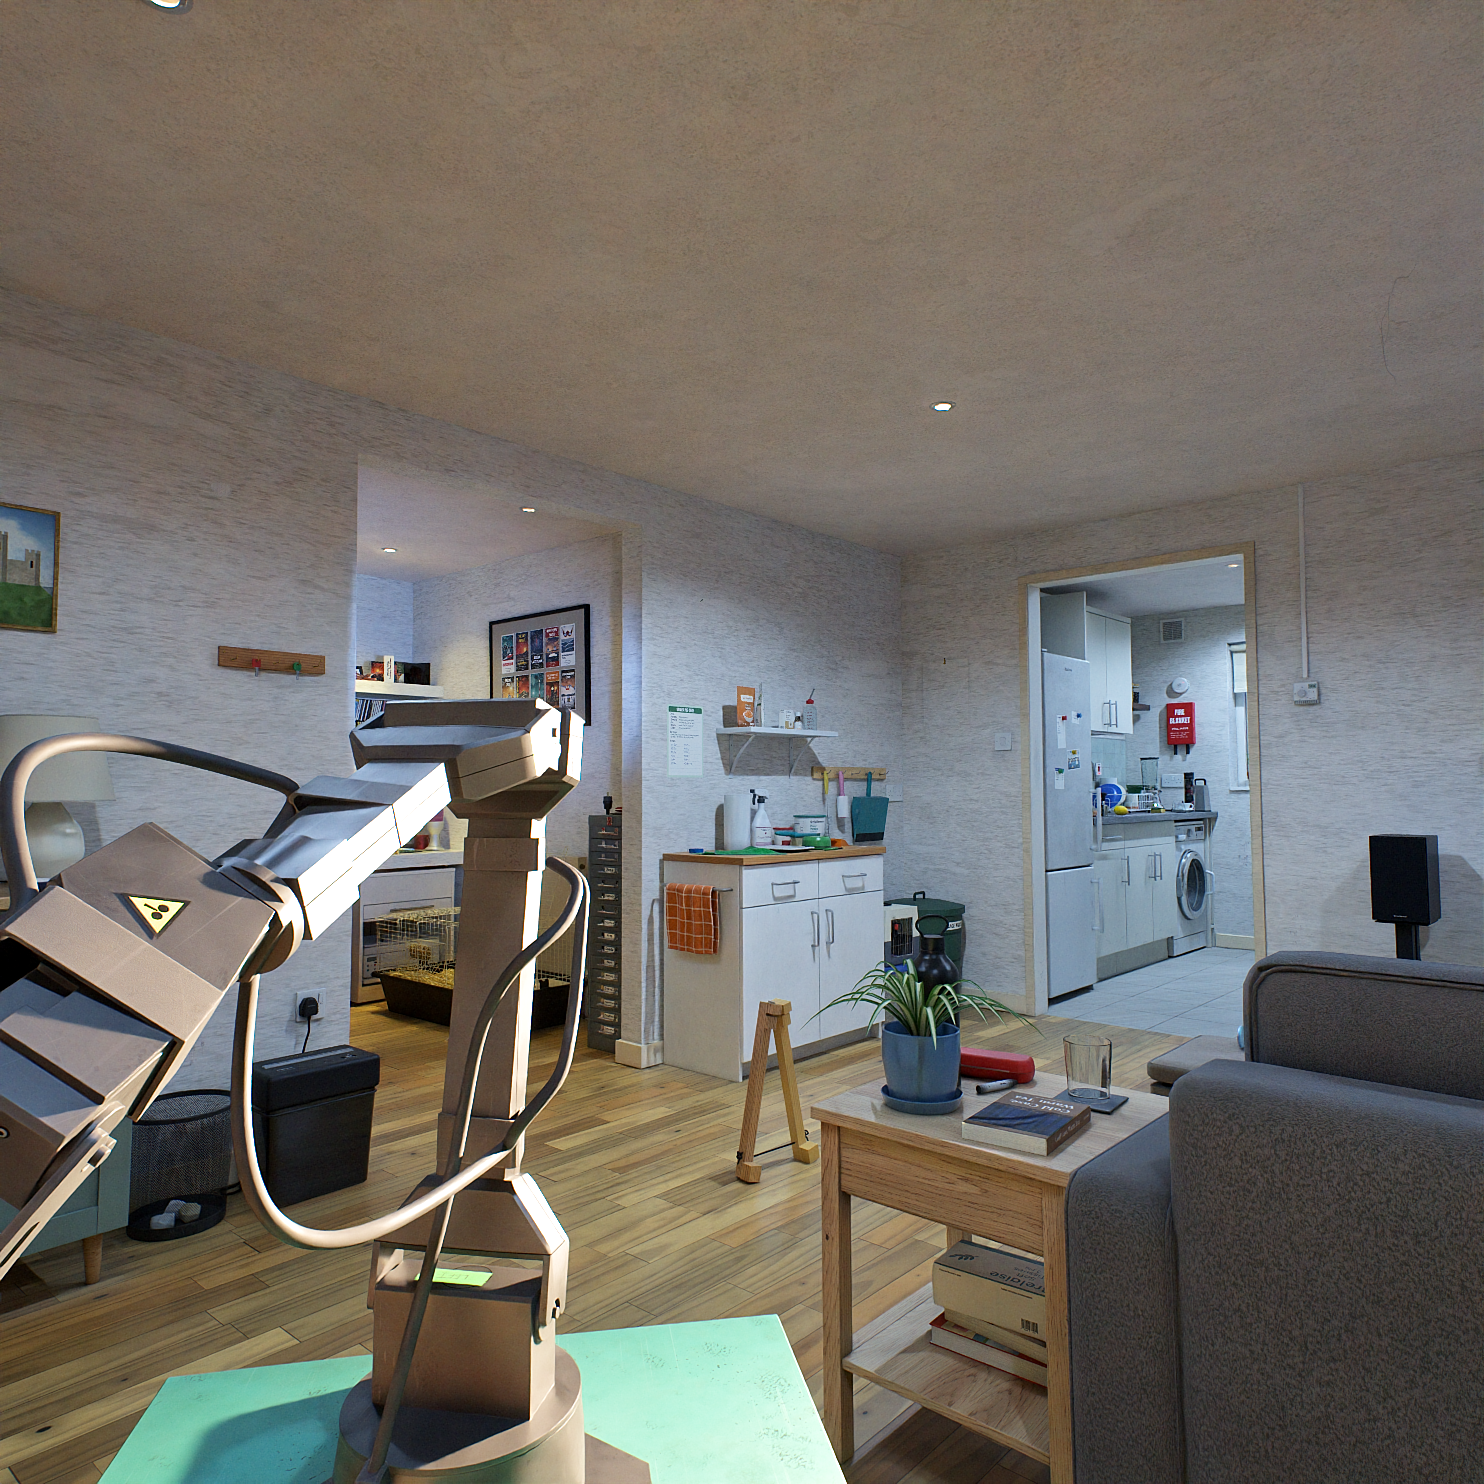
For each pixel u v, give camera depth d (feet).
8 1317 7.226
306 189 7.076
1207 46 5.782
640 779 13.423
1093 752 23.335
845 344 9.482
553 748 1.840
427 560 18.330
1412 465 13.143
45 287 8.488
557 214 7.353
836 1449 5.568
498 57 5.814
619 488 13.293
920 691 17.752
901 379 10.296
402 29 5.615
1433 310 8.988
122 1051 1.001
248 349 9.608
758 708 14.600
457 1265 1.906
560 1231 1.879
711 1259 7.895
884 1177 5.442
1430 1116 3.573
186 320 9.036
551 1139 10.582
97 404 8.940
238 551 9.742
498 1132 1.854
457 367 9.981
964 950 17.031
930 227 7.540
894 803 17.708
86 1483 5.510
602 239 7.680
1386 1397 3.558
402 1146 10.427
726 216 7.379
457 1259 7.936
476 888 1.991
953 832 17.237
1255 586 14.273
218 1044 9.465
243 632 9.746
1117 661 21.834
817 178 6.934
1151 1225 4.080
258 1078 8.964
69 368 8.801
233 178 6.964
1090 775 18.305
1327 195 7.229
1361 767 13.381
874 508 15.007
